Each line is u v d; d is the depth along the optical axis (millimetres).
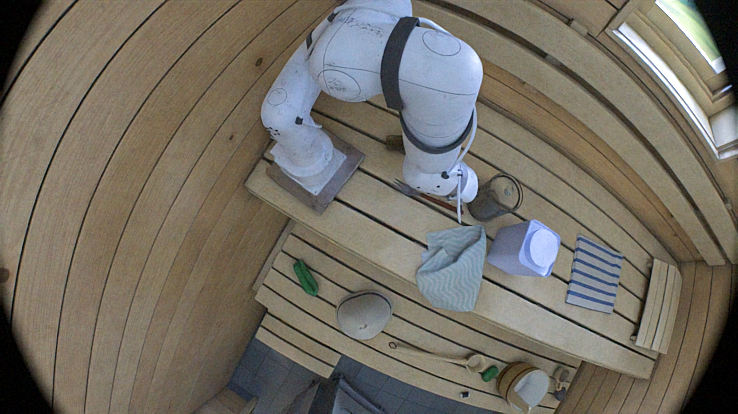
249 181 618
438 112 200
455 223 590
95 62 147
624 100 326
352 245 578
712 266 330
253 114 523
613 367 451
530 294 541
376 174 623
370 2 193
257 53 424
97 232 240
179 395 636
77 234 200
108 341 281
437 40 165
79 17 96
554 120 571
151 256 385
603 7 231
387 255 572
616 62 301
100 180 226
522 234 451
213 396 1039
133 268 340
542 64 416
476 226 584
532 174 624
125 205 288
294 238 1027
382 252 574
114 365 296
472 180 434
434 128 226
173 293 492
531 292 542
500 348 895
